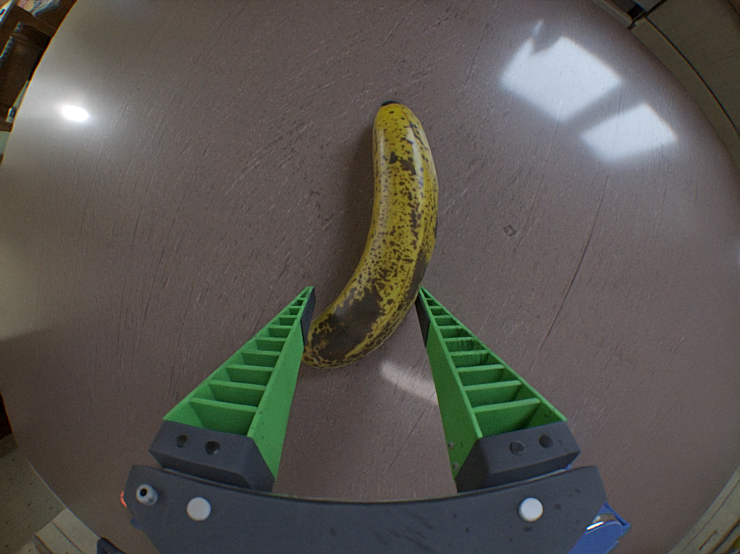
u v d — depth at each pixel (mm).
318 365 163
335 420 194
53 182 192
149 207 186
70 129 185
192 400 78
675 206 158
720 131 178
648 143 155
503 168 169
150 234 189
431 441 192
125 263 193
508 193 171
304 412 195
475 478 63
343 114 172
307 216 180
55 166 190
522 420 81
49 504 683
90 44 172
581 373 180
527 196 170
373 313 148
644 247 165
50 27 514
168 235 188
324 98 171
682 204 157
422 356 185
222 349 194
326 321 158
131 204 187
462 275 178
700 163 148
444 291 180
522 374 182
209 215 184
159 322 196
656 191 159
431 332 131
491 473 57
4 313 227
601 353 177
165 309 194
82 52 174
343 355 156
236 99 174
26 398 244
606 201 165
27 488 621
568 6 144
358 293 150
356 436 194
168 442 60
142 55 172
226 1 164
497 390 88
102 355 206
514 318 179
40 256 203
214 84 173
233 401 91
